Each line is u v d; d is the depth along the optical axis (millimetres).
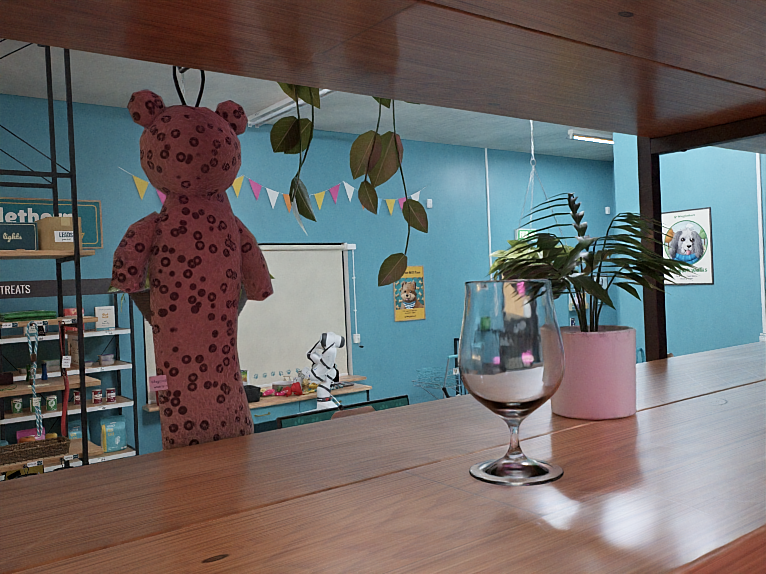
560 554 364
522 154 9151
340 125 7119
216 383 694
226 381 702
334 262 7430
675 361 1081
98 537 419
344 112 6577
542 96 817
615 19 578
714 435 604
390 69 685
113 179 6024
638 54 675
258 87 5626
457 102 827
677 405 739
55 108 5763
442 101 819
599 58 681
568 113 911
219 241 691
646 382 894
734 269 5505
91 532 428
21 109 5614
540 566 350
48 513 469
